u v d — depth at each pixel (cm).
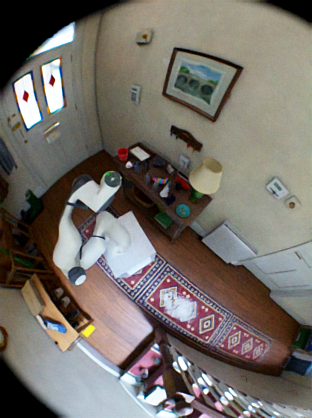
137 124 115.5
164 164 125.2
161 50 42.4
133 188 159.9
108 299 129.4
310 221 75.9
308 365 91.0
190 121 84.2
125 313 129.6
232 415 20.7
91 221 155.1
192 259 181.0
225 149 86.0
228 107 62.0
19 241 91.0
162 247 174.9
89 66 57.4
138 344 117.8
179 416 43.4
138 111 100.9
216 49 33.2
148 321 134.2
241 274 194.2
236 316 166.0
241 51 29.0
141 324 130.1
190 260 179.7
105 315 120.1
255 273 194.3
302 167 59.1
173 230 169.1
